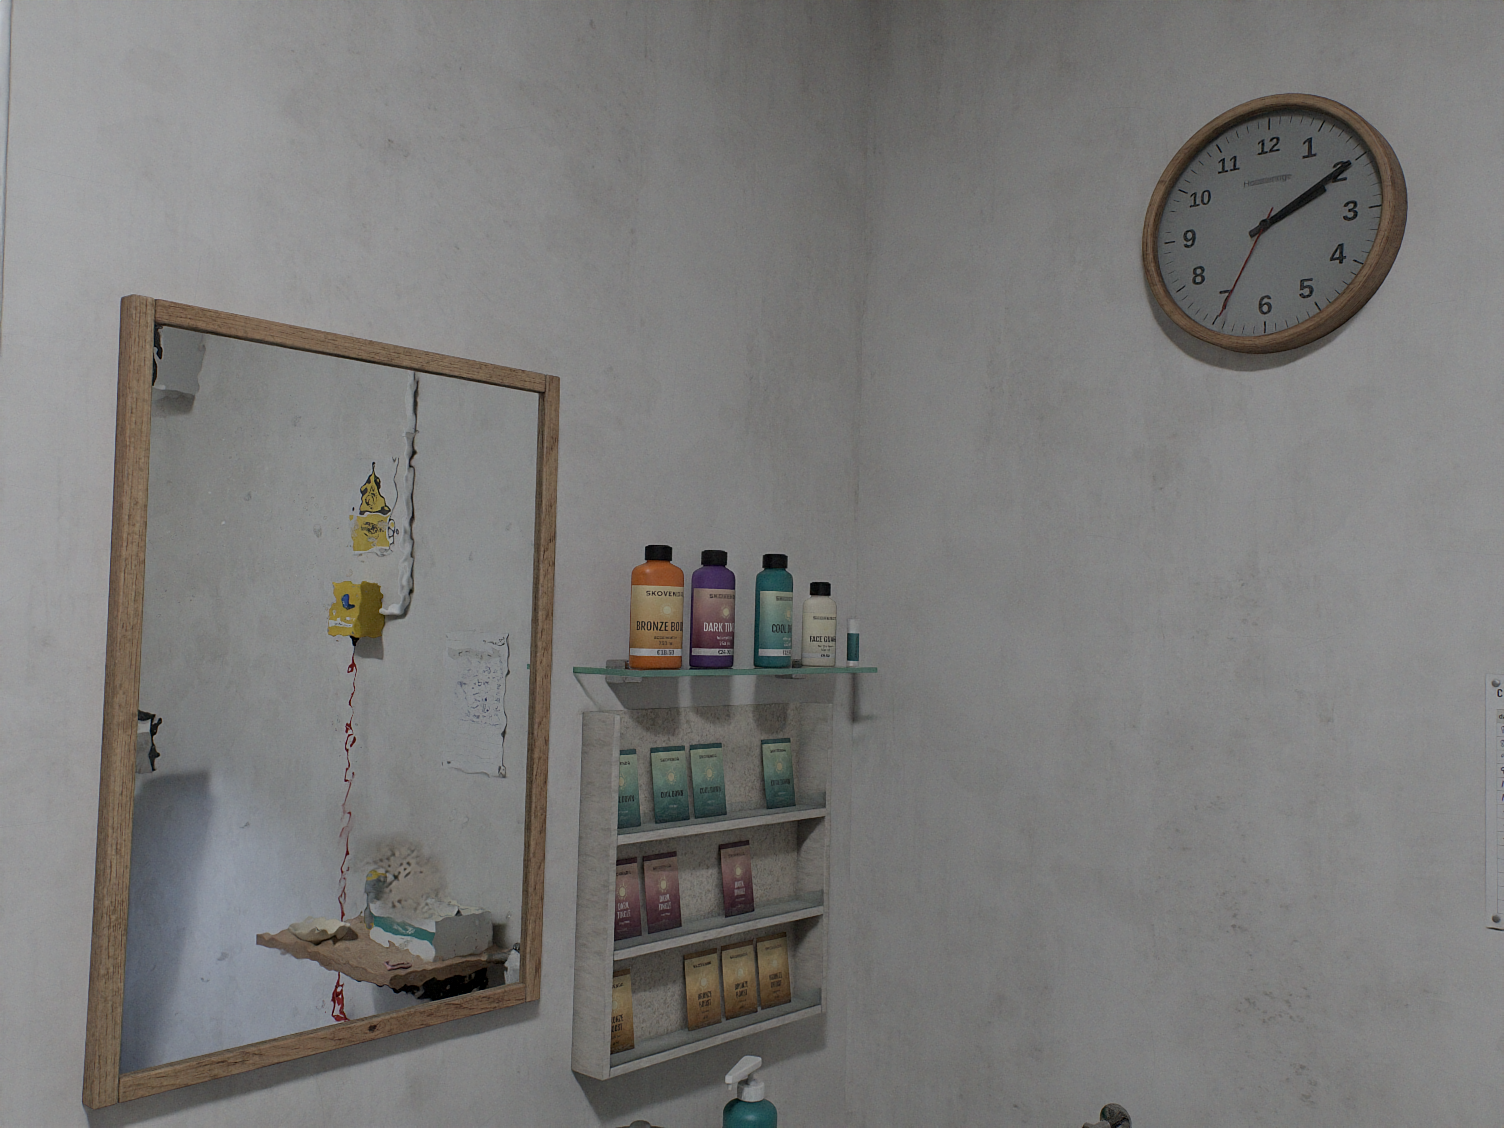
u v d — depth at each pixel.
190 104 1.331
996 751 1.927
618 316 1.739
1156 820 1.769
